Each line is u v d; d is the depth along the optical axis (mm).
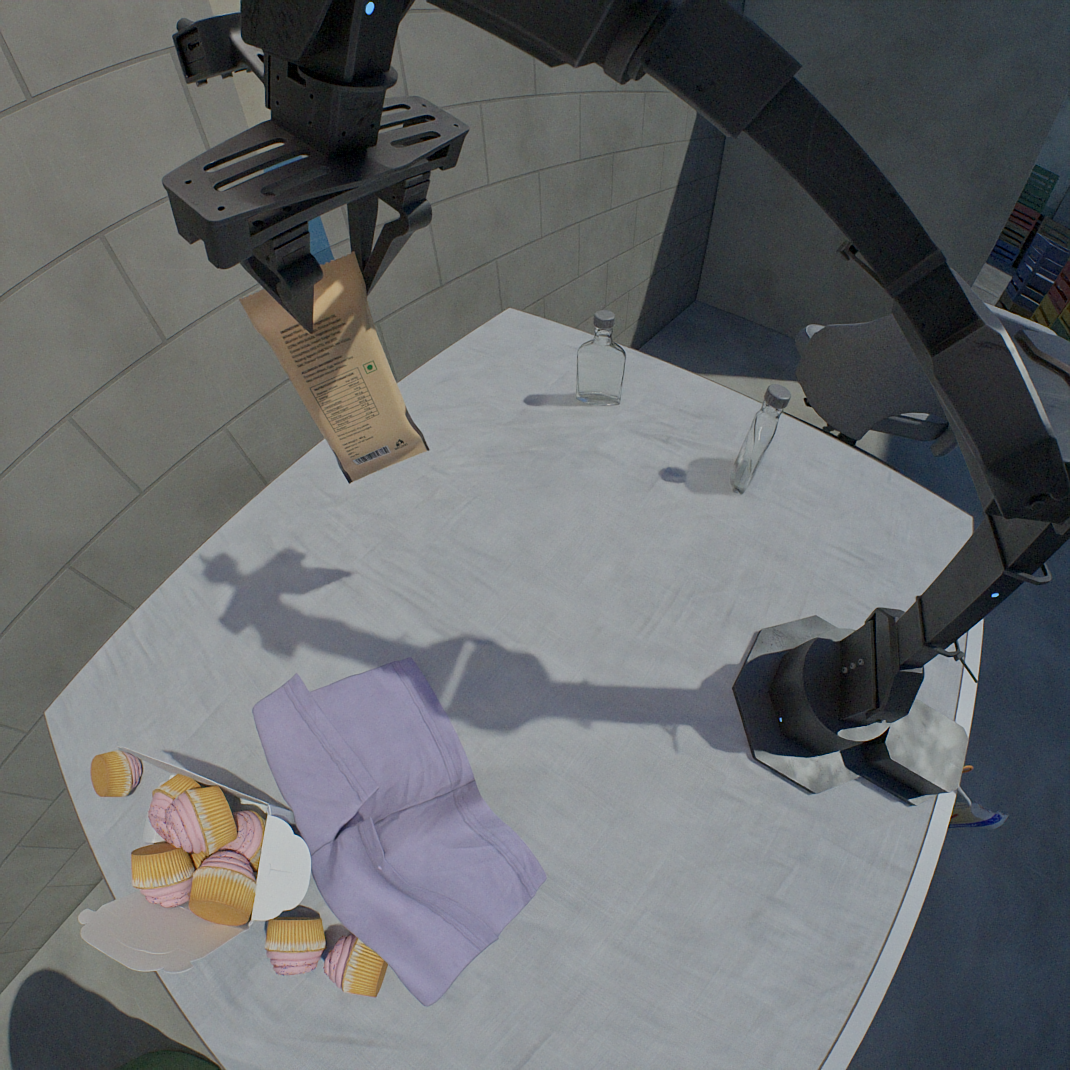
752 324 2282
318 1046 238
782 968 273
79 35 209
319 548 592
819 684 370
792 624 483
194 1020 232
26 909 547
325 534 606
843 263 1717
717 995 267
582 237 1273
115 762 359
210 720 444
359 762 418
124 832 348
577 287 1409
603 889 342
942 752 331
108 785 337
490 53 652
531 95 796
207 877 248
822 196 91
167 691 463
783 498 607
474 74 664
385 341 922
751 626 496
